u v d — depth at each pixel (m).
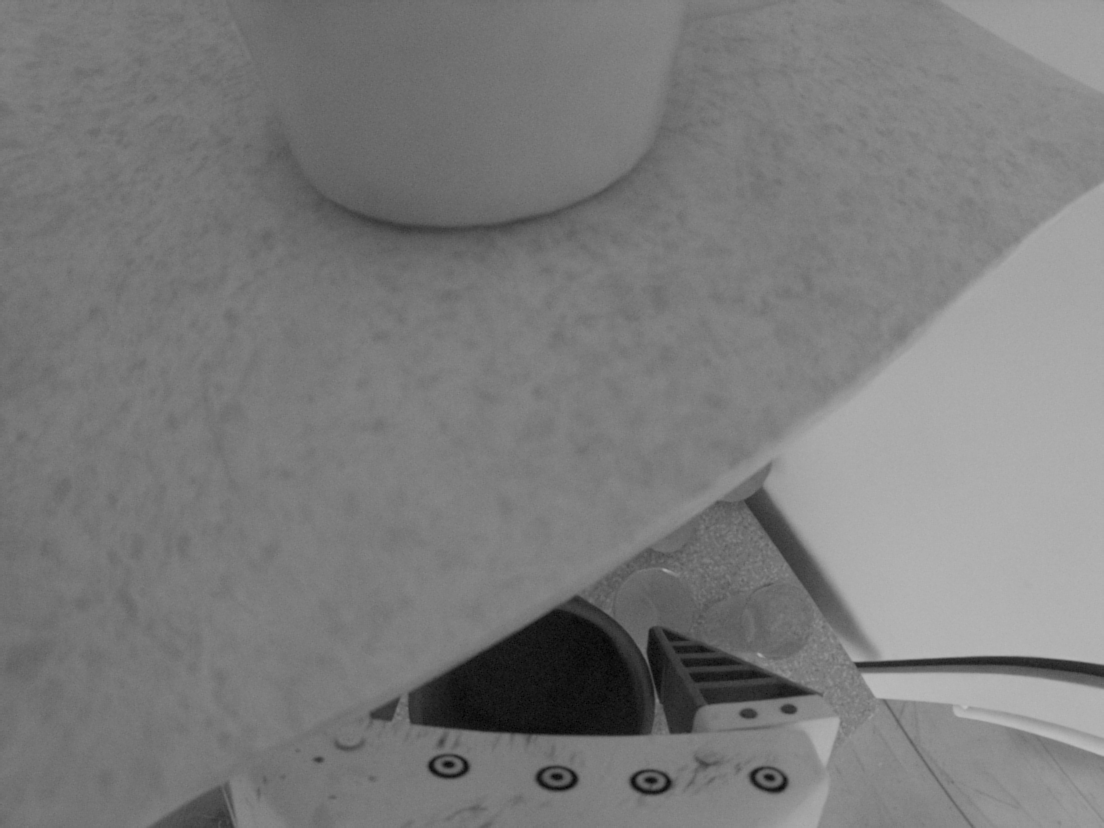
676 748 0.104
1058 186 0.111
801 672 0.537
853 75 0.123
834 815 1.186
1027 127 0.121
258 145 0.103
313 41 0.057
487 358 0.084
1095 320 0.218
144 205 0.097
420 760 0.096
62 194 0.099
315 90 0.066
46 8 0.129
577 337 0.086
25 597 0.066
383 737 0.103
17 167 0.102
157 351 0.083
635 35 0.066
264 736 0.061
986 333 0.283
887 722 1.287
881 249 0.097
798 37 0.128
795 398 0.083
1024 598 0.329
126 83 0.116
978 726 1.270
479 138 0.073
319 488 0.076
